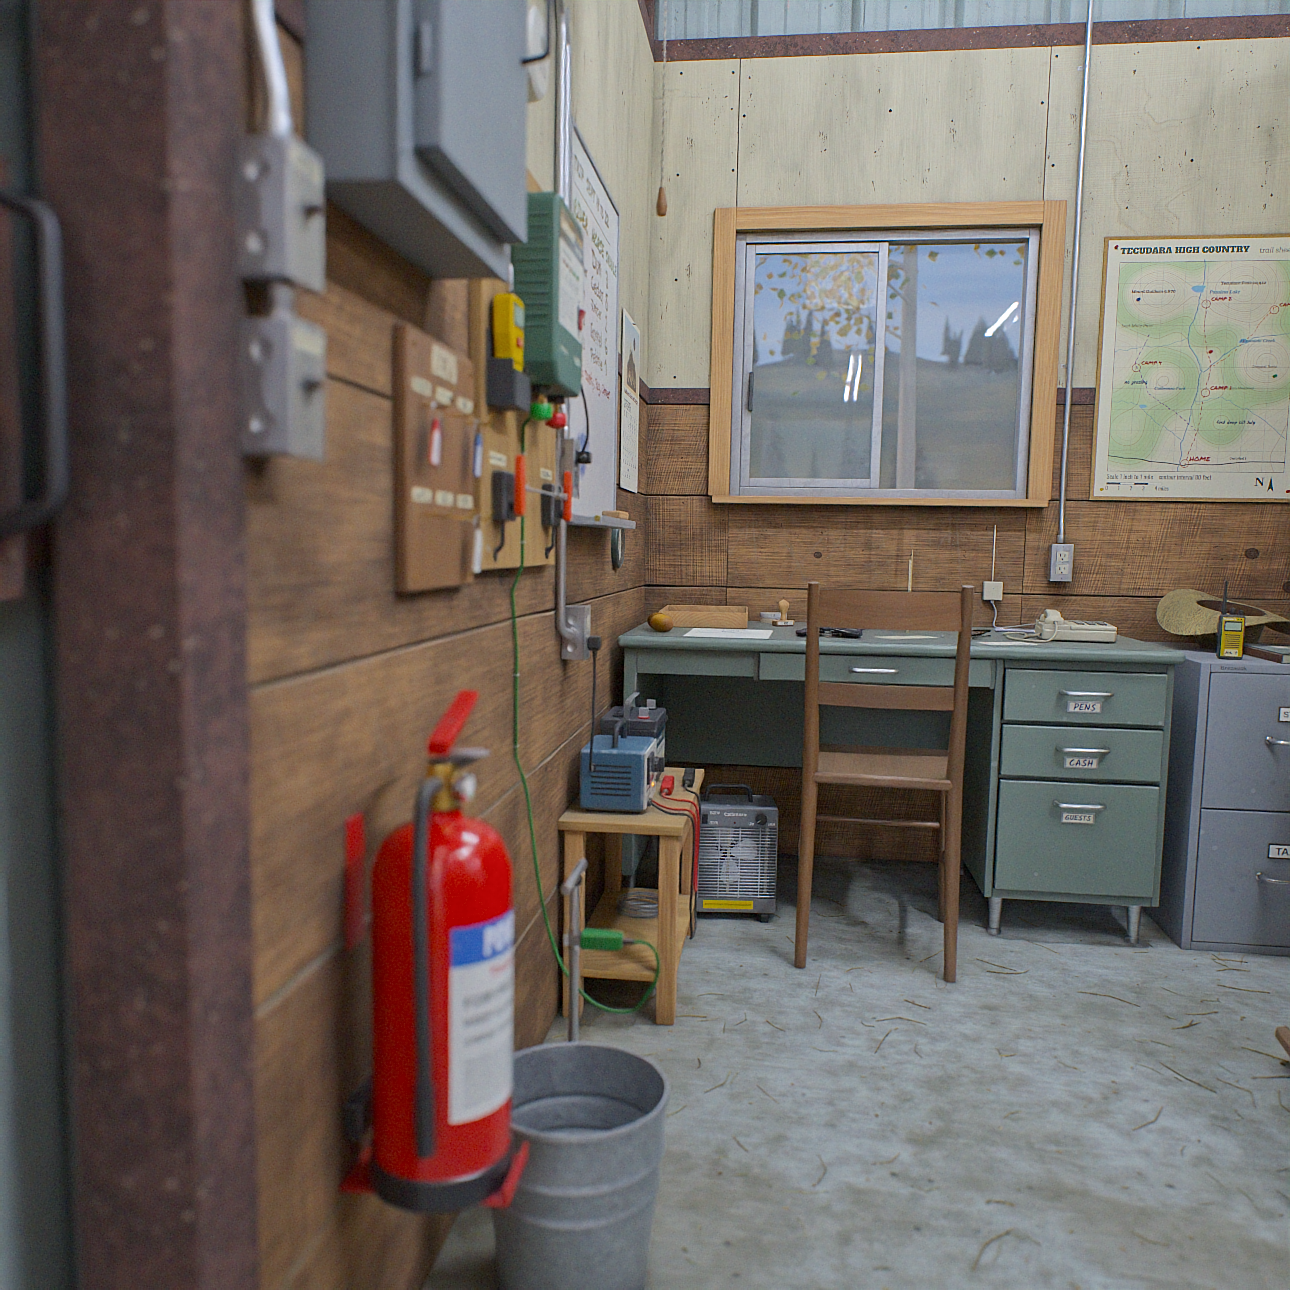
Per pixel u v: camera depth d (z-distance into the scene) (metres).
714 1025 2.201
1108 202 3.130
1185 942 2.670
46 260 0.746
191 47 0.781
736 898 2.817
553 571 2.068
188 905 0.815
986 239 3.214
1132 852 2.631
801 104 3.214
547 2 1.224
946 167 3.178
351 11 0.950
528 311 1.600
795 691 3.315
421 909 1.028
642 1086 1.484
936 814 3.365
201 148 0.798
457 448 1.384
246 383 0.864
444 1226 1.494
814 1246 1.510
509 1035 1.127
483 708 1.611
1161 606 3.057
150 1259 0.849
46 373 0.754
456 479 1.384
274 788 0.950
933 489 3.292
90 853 0.821
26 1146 0.895
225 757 0.860
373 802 1.184
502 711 1.722
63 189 0.773
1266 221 3.080
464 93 1.033
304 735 1.007
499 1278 1.424
